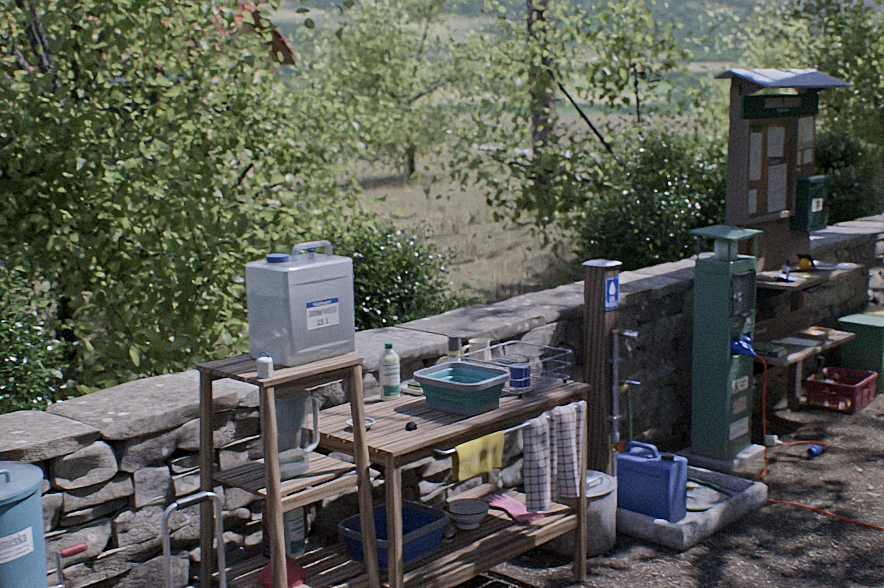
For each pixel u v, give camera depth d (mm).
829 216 9539
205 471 3556
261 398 3301
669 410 6018
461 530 4214
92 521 3543
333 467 3609
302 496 3420
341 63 8841
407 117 24418
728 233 5649
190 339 6143
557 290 5730
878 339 6977
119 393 3893
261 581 3539
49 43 8722
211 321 6269
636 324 5682
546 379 4333
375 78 22516
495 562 4044
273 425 3313
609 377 5289
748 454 5844
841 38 11764
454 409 3969
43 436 3412
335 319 3541
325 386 4167
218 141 8599
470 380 4163
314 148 8406
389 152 23645
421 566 3900
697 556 4679
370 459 3668
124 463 3581
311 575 3617
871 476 5600
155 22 6032
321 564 3690
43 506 3382
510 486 5085
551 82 10008
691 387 6153
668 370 5975
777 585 4394
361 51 22731
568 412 4129
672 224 7488
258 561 3723
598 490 4689
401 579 3672
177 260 6089
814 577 4463
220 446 3848
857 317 7234
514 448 5055
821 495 5339
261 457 3998
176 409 3692
